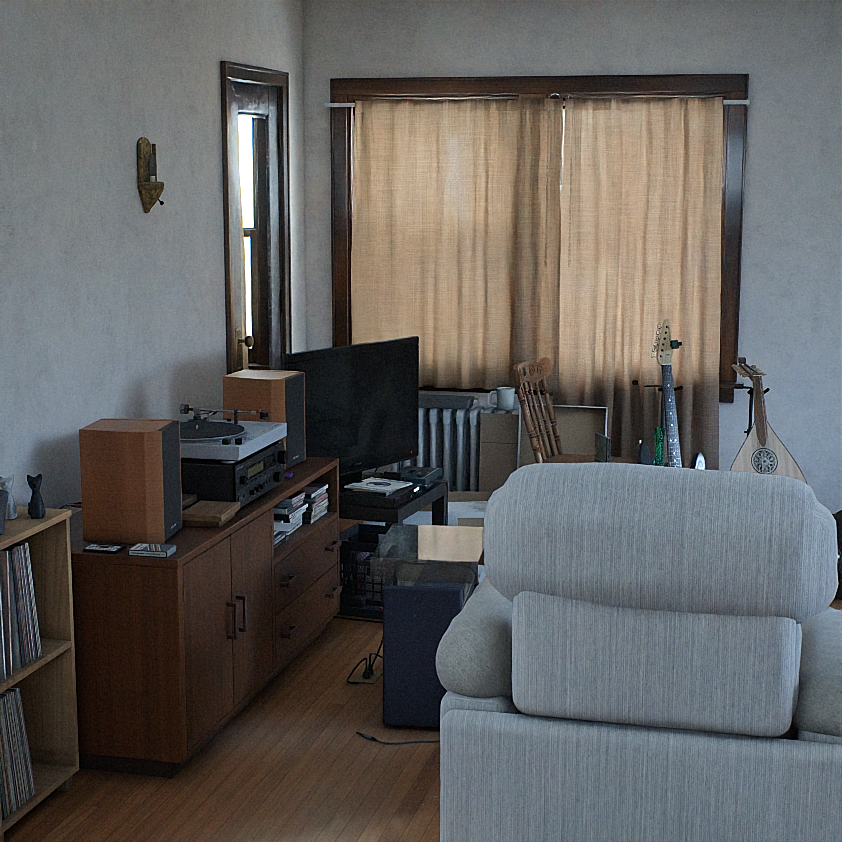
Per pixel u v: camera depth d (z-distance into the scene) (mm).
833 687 3208
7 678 3658
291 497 4986
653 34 6548
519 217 6694
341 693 4749
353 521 7046
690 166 6467
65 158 4737
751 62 6468
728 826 3222
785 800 3179
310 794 3985
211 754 4254
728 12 6457
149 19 5298
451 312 6878
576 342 6752
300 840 3713
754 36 6447
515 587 3252
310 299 7140
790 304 6600
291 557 4856
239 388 5084
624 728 3262
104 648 4036
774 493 3115
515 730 3304
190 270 5759
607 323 6685
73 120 4778
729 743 3199
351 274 6977
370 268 6967
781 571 3083
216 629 4236
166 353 5573
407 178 6798
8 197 4406
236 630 4306
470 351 6871
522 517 3203
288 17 6721
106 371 5090
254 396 5062
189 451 4463
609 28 6590
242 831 3762
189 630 4041
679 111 6469
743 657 3153
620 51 6595
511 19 6687
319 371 5490
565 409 6649
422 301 6910
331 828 3781
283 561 4780
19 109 4445
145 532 4078
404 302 6921
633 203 6566
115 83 5058
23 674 3709
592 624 3219
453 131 6731
